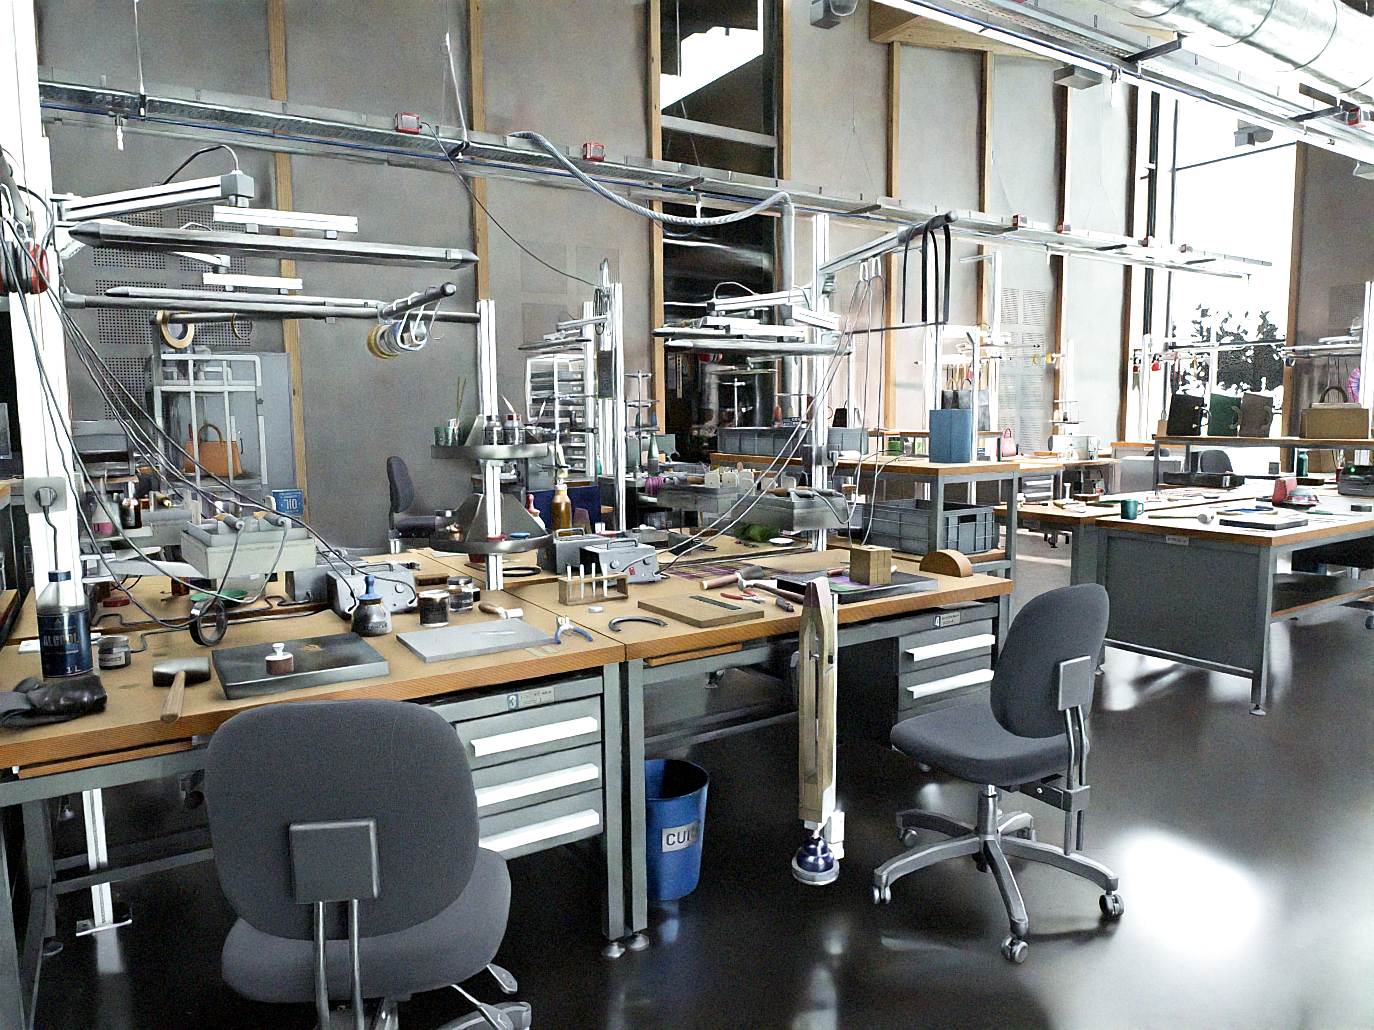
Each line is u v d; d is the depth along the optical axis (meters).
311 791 1.269
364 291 8.112
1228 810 2.890
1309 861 2.554
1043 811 2.907
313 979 1.345
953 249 12.054
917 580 2.662
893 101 11.141
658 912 2.346
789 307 2.873
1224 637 3.892
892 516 3.390
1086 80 5.226
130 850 2.366
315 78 7.738
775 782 3.164
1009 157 12.488
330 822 1.285
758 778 3.200
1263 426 5.711
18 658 1.999
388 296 8.227
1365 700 3.945
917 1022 1.908
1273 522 3.894
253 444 7.315
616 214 9.374
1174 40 4.918
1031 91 12.617
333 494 8.123
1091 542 4.528
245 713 1.263
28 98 1.964
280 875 1.312
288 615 2.382
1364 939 2.171
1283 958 2.104
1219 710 3.847
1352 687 4.130
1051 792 2.187
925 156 11.637
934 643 2.655
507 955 2.163
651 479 5.897
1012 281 12.739
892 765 3.303
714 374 9.819
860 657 2.715
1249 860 2.567
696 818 2.398
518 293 8.884
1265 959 2.102
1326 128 6.488
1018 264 12.776
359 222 8.036
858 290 11.230
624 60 9.268
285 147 6.185
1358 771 3.178
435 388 8.531
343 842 1.284
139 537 2.176
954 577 2.865
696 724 3.310
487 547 2.591
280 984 1.342
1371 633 5.104
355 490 8.222
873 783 3.145
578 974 2.087
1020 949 2.096
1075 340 13.614
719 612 2.313
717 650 2.225
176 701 1.619
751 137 10.179
